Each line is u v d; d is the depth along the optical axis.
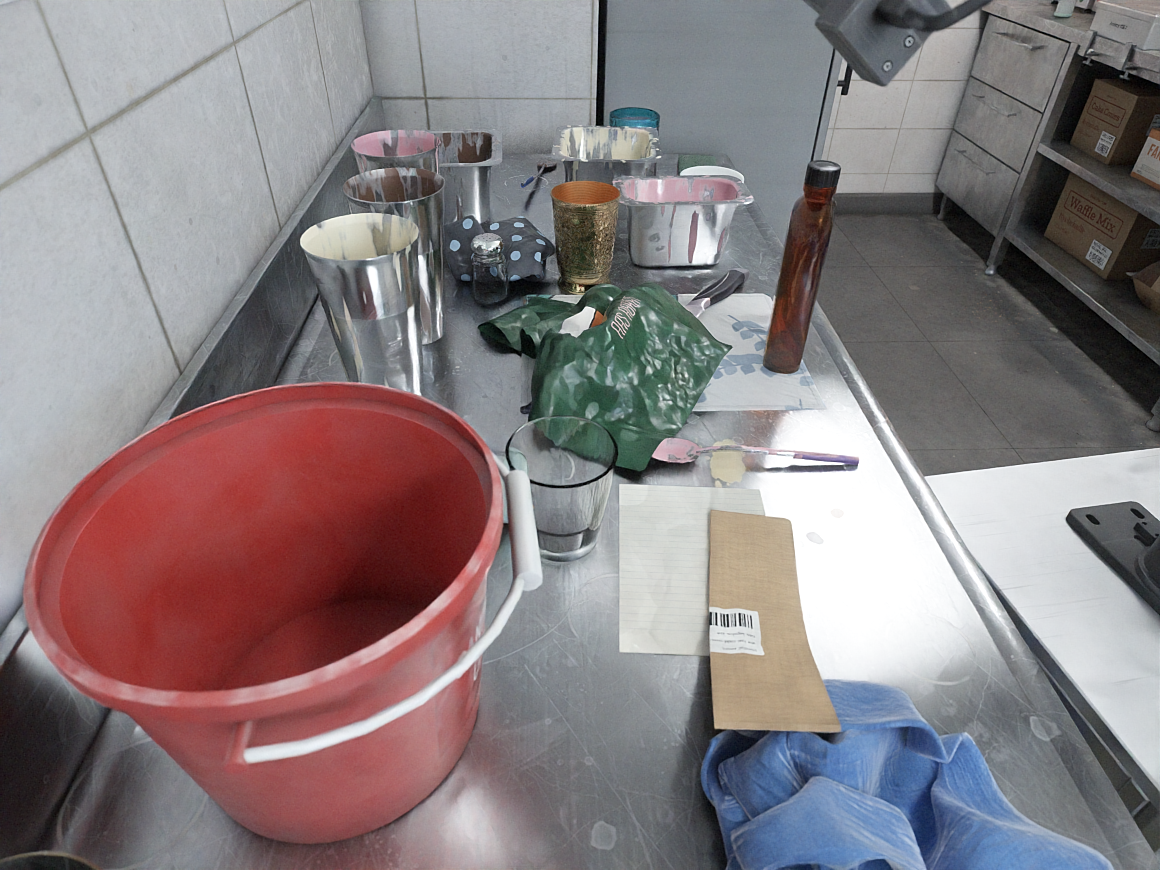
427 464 0.467
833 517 0.635
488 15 1.259
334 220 0.693
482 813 0.436
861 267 3.076
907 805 0.438
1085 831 0.432
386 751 0.373
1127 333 2.303
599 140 1.192
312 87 0.975
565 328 0.780
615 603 0.559
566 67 1.314
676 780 0.453
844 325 2.693
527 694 0.498
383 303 0.659
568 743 0.471
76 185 0.483
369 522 0.514
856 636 0.538
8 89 0.424
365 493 0.501
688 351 0.752
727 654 0.501
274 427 0.464
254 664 0.509
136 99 0.556
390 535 0.518
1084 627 0.593
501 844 0.423
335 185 1.018
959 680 0.510
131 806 0.437
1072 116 2.694
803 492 0.659
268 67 0.821
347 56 1.149
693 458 0.681
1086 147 2.603
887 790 0.443
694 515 0.634
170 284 0.602
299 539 0.511
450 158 1.178
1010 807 0.435
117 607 0.399
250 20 0.773
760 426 0.735
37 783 0.416
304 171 0.938
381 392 0.462
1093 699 0.542
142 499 0.420
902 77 3.169
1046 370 2.472
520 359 0.827
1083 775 0.456
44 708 0.423
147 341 0.566
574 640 0.533
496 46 1.289
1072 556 0.653
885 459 0.697
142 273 0.560
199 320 0.651
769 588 0.565
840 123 3.278
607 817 0.435
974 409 2.292
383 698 0.340
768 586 0.567
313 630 0.532
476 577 0.346
